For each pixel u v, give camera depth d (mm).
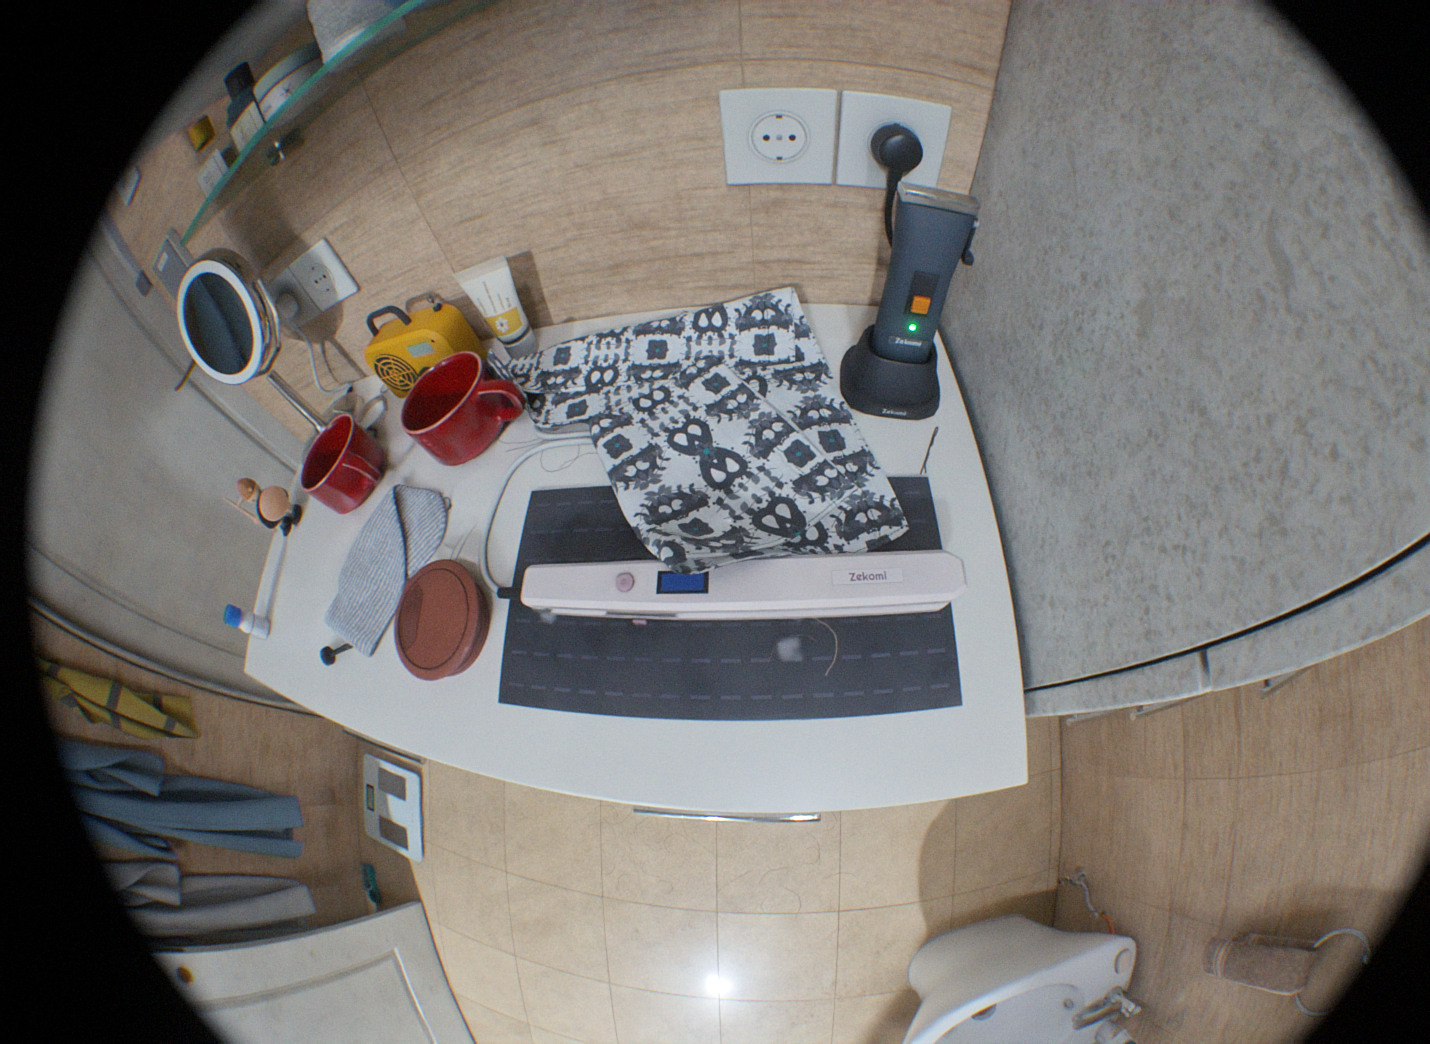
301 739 677
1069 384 191
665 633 256
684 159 244
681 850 856
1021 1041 344
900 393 302
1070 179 138
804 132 218
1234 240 59
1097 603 176
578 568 242
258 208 118
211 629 449
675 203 281
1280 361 58
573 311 379
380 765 875
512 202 252
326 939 311
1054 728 927
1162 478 129
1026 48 107
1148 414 134
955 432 314
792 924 768
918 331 258
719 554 234
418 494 304
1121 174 101
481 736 231
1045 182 159
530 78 153
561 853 840
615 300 372
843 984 681
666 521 270
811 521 276
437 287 313
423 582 251
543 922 747
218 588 486
